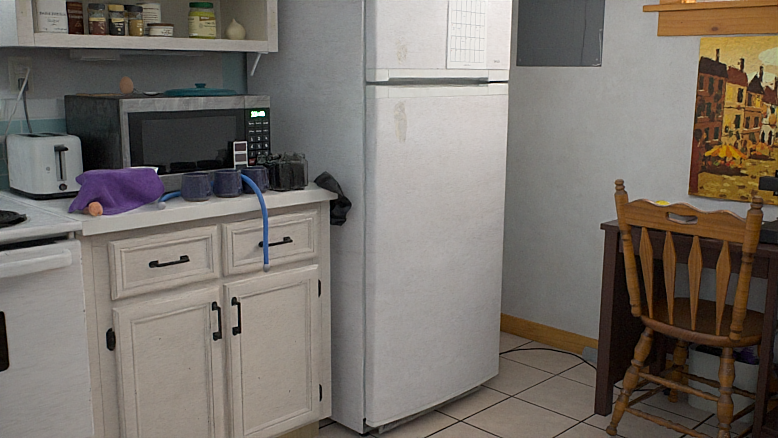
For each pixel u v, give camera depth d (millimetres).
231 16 2800
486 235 2954
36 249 1860
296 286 2505
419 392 2798
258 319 2416
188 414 2284
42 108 2447
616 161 3338
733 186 2979
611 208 3384
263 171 2363
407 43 2513
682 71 3082
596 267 3476
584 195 3471
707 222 2417
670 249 2543
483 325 3022
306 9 2643
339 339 2750
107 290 2064
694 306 2535
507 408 3013
